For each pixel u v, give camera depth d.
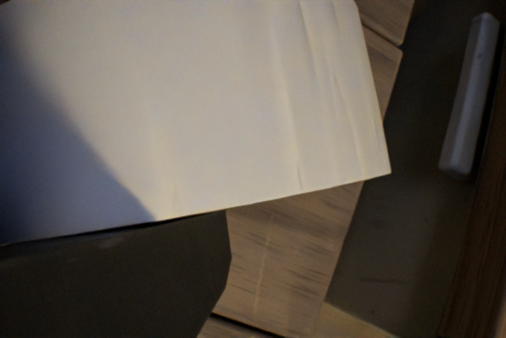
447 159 0.264
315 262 0.205
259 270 0.195
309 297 0.202
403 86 0.419
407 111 0.391
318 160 0.081
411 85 0.404
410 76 0.413
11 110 0.073
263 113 0.077
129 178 0.070
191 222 0.079
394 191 0.357
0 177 0.074
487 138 0.257
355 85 0.094
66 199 0.070
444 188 0.296
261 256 0.196
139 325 0.061
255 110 0.076
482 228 0.226
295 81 0.081
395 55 0.235
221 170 0.073
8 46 0.073
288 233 0.202
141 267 0.064
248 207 0.197
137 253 0.063
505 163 0.229
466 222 0.245
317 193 0.209
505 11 0.304
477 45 0.281
